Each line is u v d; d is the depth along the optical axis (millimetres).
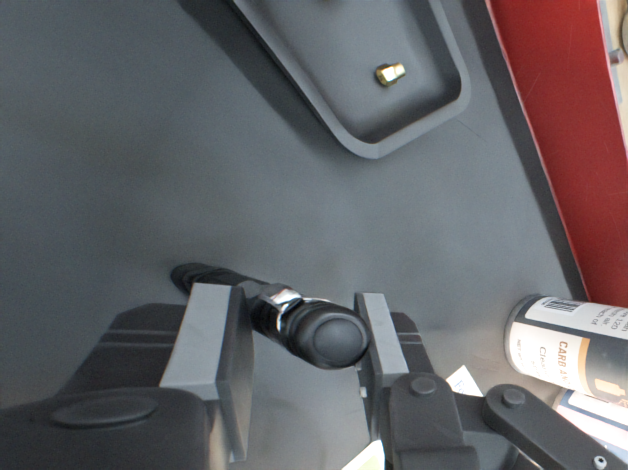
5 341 141
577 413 330
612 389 231
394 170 199
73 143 140
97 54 142
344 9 172
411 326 106
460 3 208
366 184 191
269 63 160
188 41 150
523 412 85
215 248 157
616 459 83
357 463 220
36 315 142
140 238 147
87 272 143
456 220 233
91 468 54
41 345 143
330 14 169
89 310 145
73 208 141
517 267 278
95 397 61
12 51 137
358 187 189
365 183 191
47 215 139
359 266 197
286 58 150
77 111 140
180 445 58
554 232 298
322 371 196
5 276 139
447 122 215
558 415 88
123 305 148
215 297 85
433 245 225
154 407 60
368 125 182
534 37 218
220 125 154
